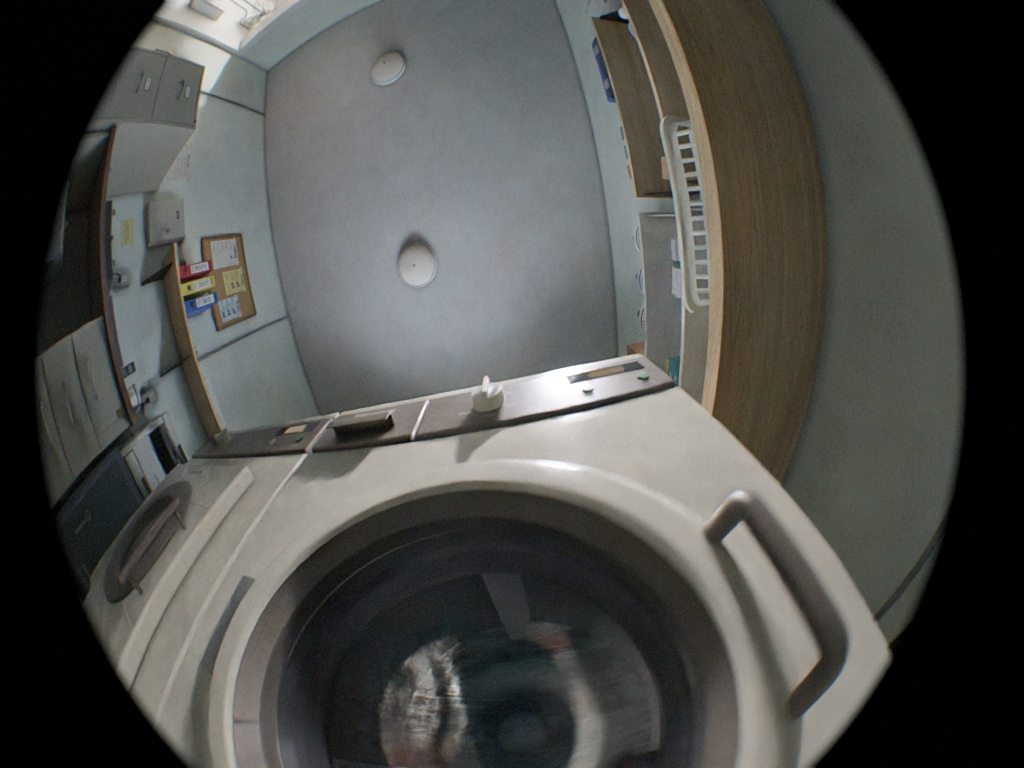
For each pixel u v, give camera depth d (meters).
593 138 1.648
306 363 2.221
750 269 0.346
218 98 0.691
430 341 2.182
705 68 0.220
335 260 1.927
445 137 1.648
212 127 0.769
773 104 0.209
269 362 1.771
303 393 2.190
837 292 0.302
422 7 1.137
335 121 1.507
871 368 0.203
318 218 1.794
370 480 0.338
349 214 1.809
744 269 0.347
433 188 1.785
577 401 0.409
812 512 0.395
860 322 0.231
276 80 1.197
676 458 0.262
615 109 1.209
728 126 0.258
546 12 1.197
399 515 0.234
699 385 0.913
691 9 0.161
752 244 0.330
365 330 2.137
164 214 0.564
